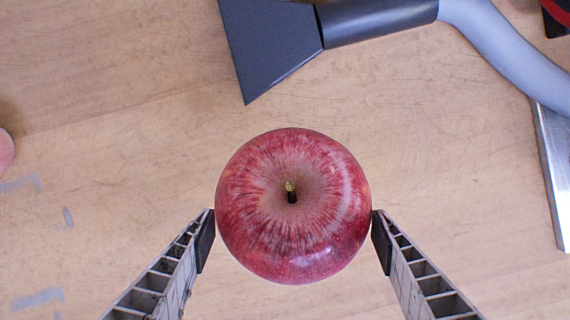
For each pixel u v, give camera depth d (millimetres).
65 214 377
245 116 369
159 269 143
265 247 157
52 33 356
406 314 135
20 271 384
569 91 327
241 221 160
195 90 365
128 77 362
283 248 156
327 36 325
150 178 375
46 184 374
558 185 370
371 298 394
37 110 365
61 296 387
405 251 150
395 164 377
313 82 366
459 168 378
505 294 395
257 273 170
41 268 384
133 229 381
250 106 367
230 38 330
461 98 370
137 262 385
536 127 371
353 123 371
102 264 385
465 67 366
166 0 354
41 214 377
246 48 332
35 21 355
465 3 325
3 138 338
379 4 319
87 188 375
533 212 385
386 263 156
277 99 367
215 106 367
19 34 356
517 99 371
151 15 356
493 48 334
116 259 384
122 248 383
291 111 369
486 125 373
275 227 157
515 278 393
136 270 386
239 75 336
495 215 385
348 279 391
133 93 364
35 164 371
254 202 161
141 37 358
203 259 164
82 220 379
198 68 362
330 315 395
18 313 390
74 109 365
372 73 365
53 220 378
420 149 375
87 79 362
